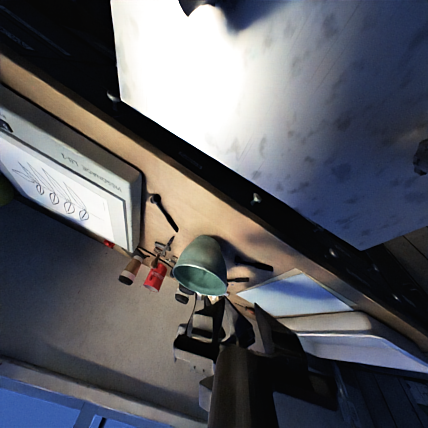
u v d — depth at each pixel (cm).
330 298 40.5
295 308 51.8
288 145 23.0
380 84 16.4
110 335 50.1
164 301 64.2
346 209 27.4
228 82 19.9
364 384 89.1
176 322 62.0
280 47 16.6
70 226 60.8
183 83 21.4
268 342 14.6
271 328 13.6
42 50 30.3
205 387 23.0
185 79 21.0
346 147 21.1
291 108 19.9
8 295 44.2
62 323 46.3
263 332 16.2
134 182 26.6
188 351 14.2
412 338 43.9
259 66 18.1
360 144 20.5
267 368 12.5
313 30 15.3
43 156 26.1
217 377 11.0
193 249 31.3
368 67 15.9
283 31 15.8
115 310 54.4
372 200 25.1
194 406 50.4
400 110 17.3
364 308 40.1
